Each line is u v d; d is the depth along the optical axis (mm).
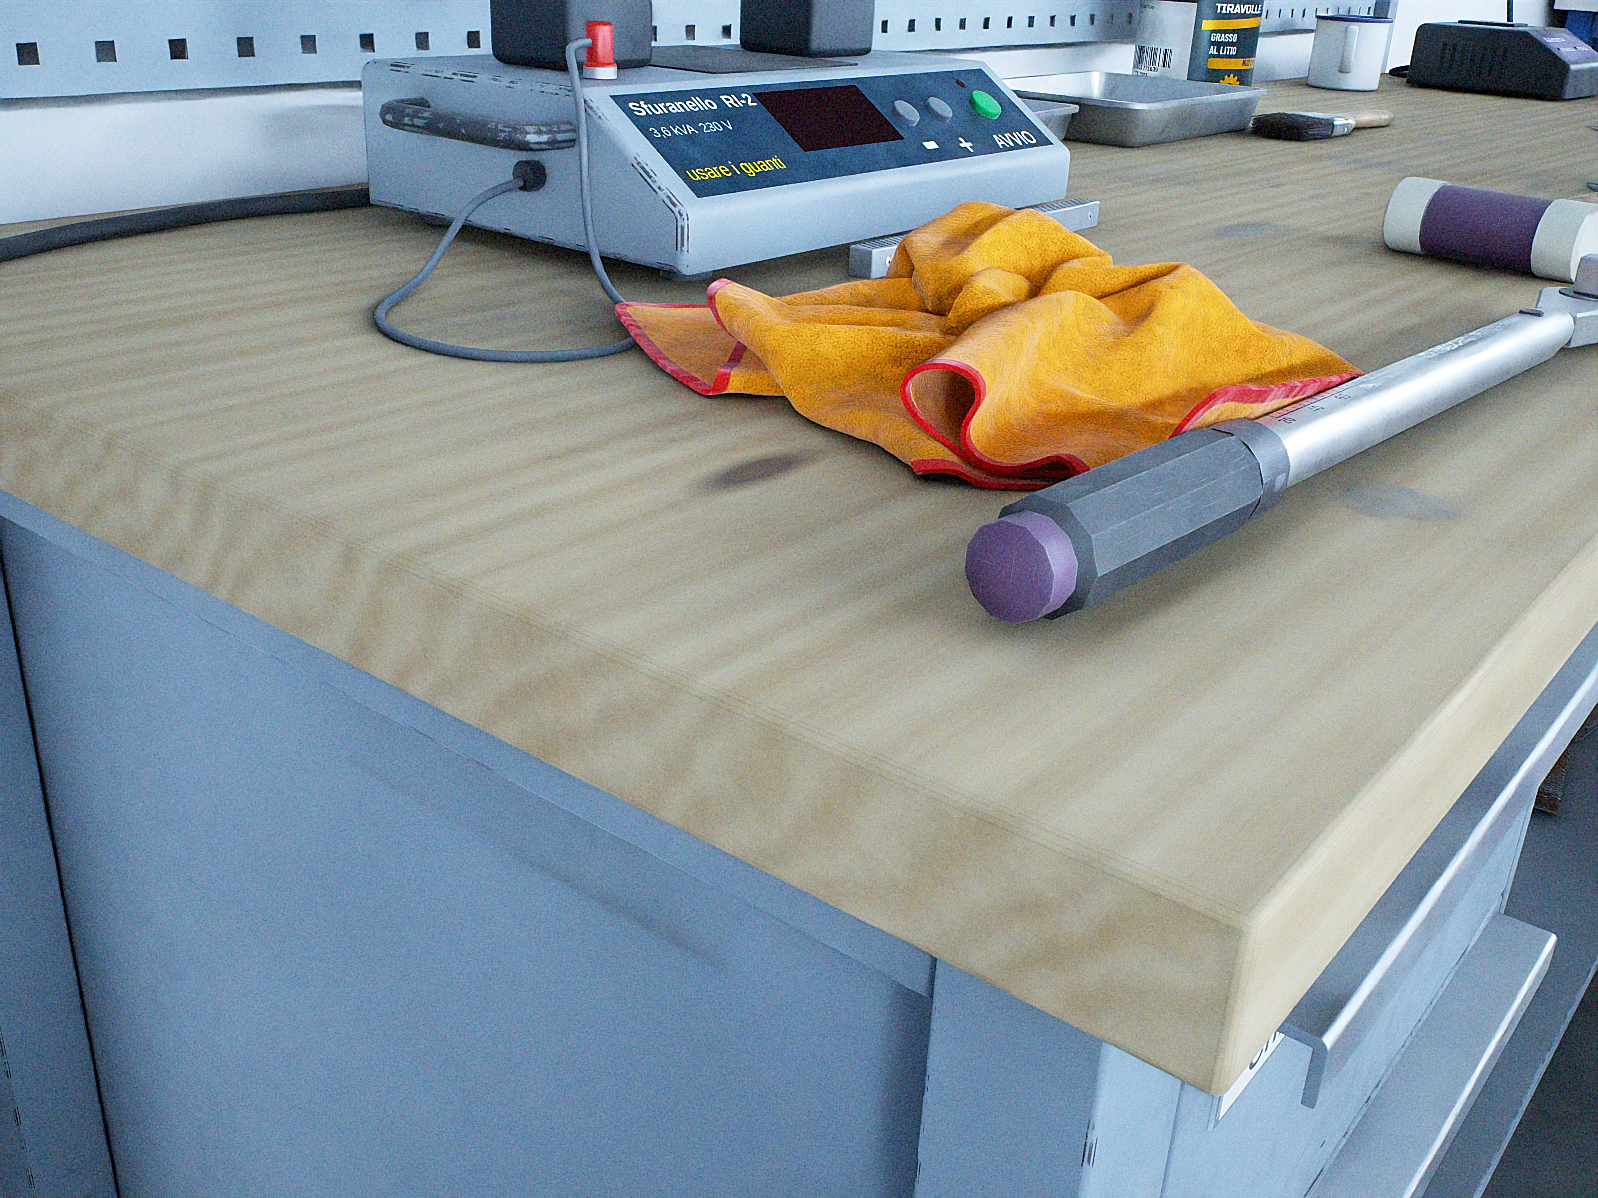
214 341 559
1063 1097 335
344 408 492
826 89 782
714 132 701
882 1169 453
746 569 385
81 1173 855
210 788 657
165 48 754
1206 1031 269
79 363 525
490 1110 588
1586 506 459
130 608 654
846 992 440
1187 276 542
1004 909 290
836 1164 466
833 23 869
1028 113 896
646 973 498
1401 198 816
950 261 580
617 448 468
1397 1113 626
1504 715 388
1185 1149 414
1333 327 661
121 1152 862
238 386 509
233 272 662
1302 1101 388
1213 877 267
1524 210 776
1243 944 259
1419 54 1853
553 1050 547
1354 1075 584
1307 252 821
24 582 715
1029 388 497
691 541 401
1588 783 1678
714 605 364
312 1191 714
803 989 451
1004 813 285
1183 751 309
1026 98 1233
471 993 571
